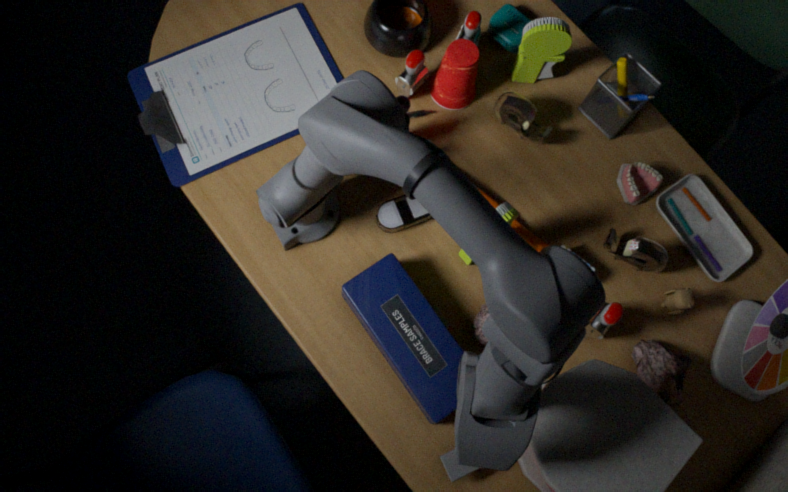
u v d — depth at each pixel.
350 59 1.085
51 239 1.714
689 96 1.416
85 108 1.829
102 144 1.802
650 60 1.435
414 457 0.912
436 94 1.061
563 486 0.778
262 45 1.075
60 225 1.726
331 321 0.958
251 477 1.126
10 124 1.798
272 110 1.042
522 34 1.092
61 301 1.669
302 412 1.639
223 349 1.668
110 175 1.778
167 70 1.049
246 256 0.976
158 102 1.022
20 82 1.838
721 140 1.394
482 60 1.103
